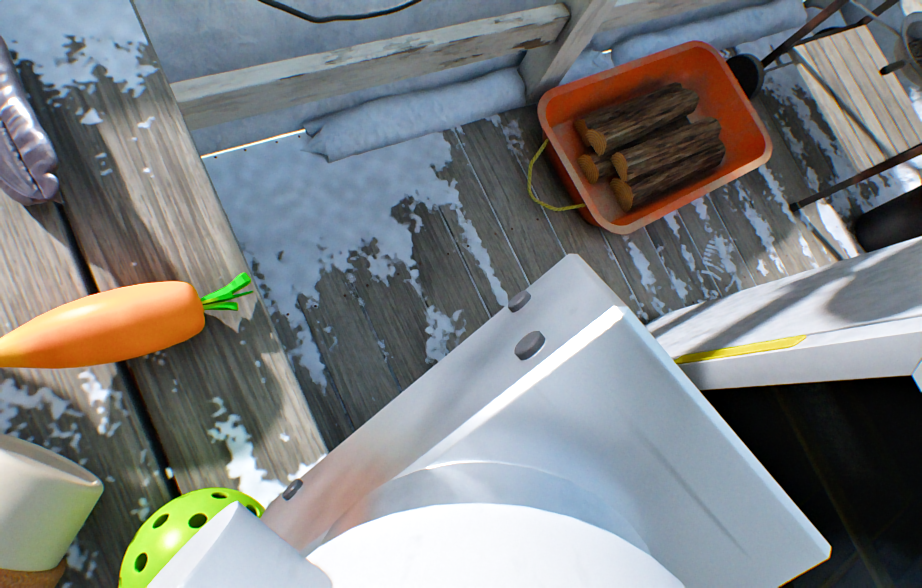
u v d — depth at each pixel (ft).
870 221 5.255
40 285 0.973
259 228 3.616
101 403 0.958
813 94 4.678
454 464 0.268
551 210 4.372
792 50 4.692
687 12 5.091
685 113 4.700
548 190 4.411
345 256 3.750
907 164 5.745
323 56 2.970
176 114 1.123
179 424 0.987
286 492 0.420
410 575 0.183
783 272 4.987
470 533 0.200
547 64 4.047
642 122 4.408
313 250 3.691
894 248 2.512
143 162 1.079
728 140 5.050
